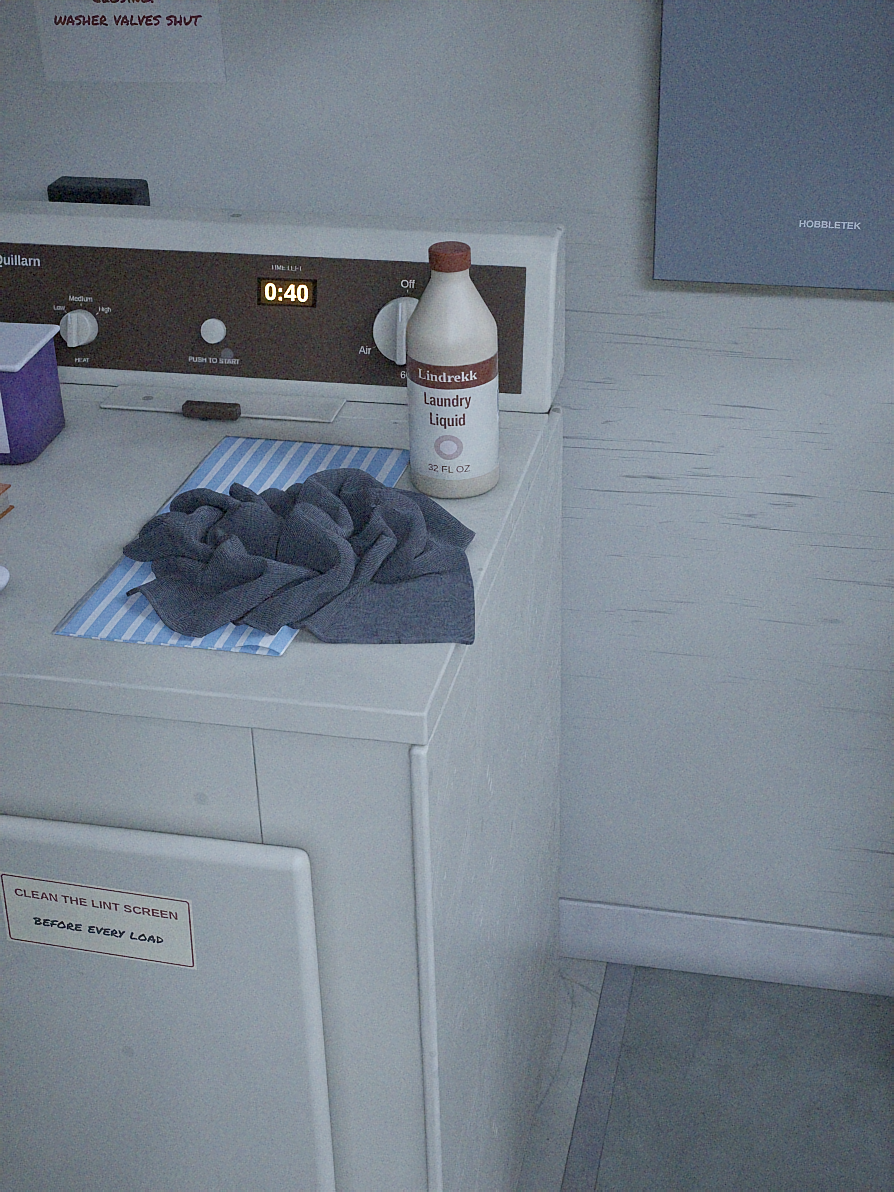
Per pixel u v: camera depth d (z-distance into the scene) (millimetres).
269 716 1380
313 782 1407
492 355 1618
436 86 1937
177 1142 1601
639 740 2294
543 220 1985
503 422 1821
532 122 1934
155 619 1477
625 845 2380
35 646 1449
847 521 2085
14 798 1481
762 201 1820
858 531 2088
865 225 1810
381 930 1468
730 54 1756
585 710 2289
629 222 1965
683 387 2046
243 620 1444
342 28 1927
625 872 2401
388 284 1838
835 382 2005
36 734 1443
